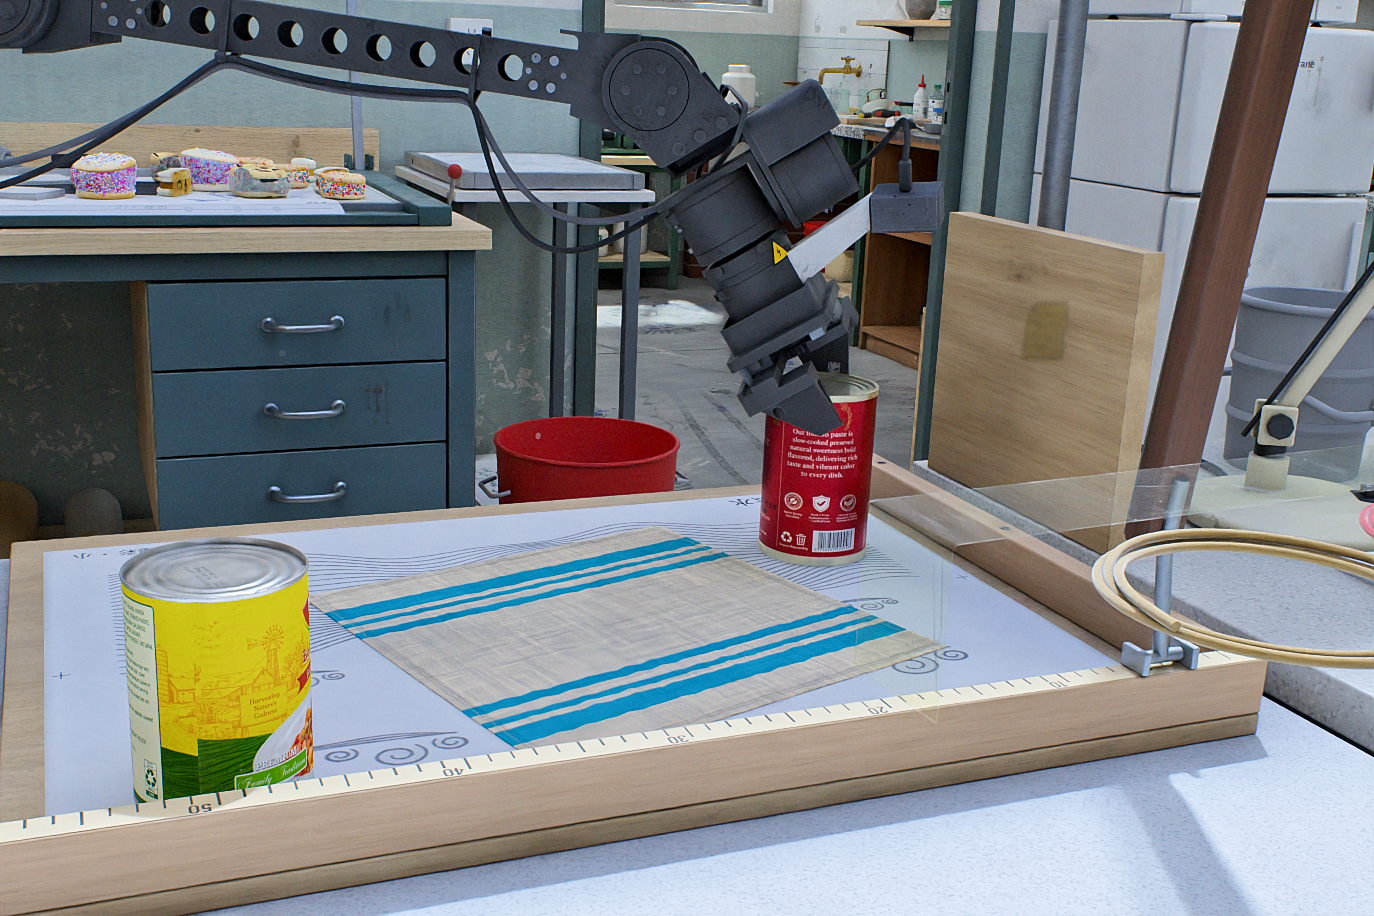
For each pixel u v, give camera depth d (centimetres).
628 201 263.7
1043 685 72.8
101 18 91.4
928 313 368.1
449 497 230.9
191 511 216.7
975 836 66.9
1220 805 70.7
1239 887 63.7
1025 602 92.5
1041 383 104.1
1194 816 69.5
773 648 83.4
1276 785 72.9
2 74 266.5
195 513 217.0
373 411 223.0
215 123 282.0
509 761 62.9
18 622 82.9
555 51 91.3
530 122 304.7
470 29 292.0
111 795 64.7
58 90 270.5
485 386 315.7
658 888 61.7
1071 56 103.7
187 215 207.6
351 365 220.2
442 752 69.9
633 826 65.2
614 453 267.5
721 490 113.0
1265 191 68.2
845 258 606.7
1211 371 71.4
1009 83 344.5
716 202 92.2
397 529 100.9
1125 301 95.4
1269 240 314.2
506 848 63.0
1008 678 80.9
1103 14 327.5
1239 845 67.1
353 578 91.5
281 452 219.6
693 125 90.7
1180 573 96.5
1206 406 72.1
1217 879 64.2
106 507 269.2
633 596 90.3
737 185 92.5
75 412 286.0
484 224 306.6
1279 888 63.7
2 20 89.2
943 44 613.4
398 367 222.7
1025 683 72.9
